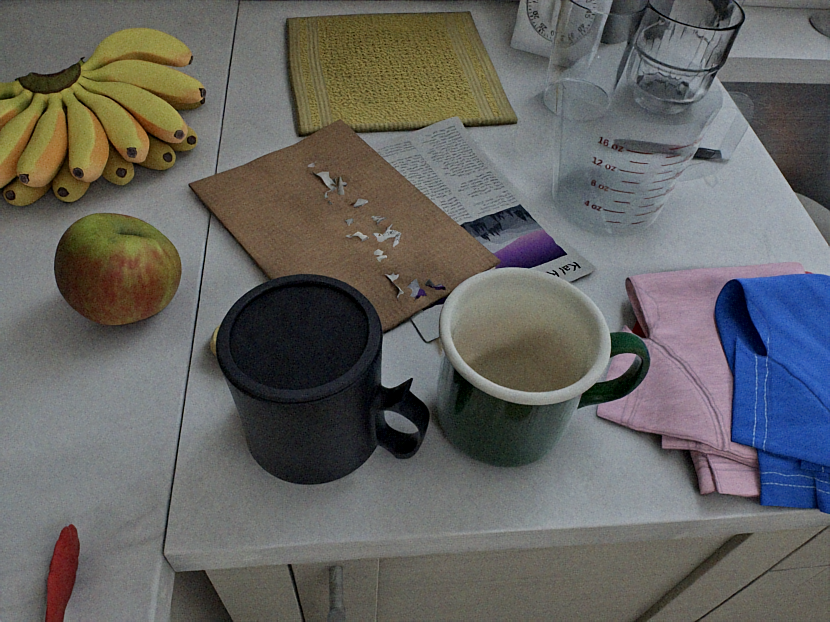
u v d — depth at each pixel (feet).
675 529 1.292
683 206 1.818
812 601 2.300
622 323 1.553
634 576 1.850
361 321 1.150
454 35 2.297
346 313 1.161
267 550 1.208
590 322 1.194
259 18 2.349
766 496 1.269
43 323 1.484
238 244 1.661
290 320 1.150
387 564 1.613
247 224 1.677
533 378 1.406
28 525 1.201
